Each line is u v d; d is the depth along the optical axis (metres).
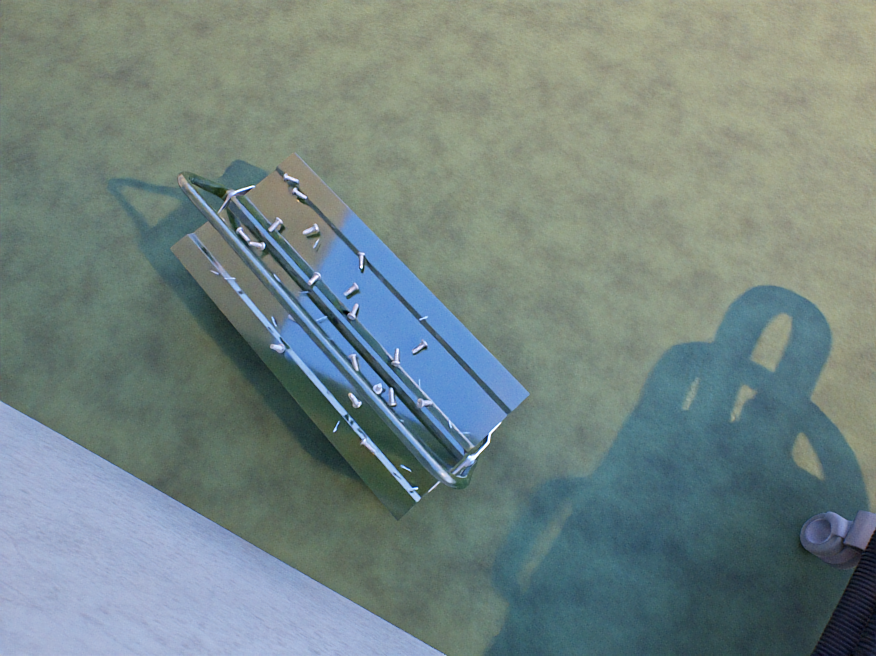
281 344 0.528
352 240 0.563
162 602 0.373
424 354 0.534
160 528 0.495
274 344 0.533
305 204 0.581
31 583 0.323
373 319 0.545
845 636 0.437
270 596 0.472
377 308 0.548
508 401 0.514
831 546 0.527
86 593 0.339
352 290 0.544
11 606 0.296
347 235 0.565
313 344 0.536
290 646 0.403
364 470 0.498
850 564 0.524
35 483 0.458
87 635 0.302
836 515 0.543
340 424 0.510
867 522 0.508
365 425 0.514
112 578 0.371
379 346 0.535
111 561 0.393
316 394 0.518
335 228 0.569
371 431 0.512
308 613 0.477
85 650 0.290
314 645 0.424
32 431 0.579
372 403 0.423
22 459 0.494
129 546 0.430
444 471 0.412
